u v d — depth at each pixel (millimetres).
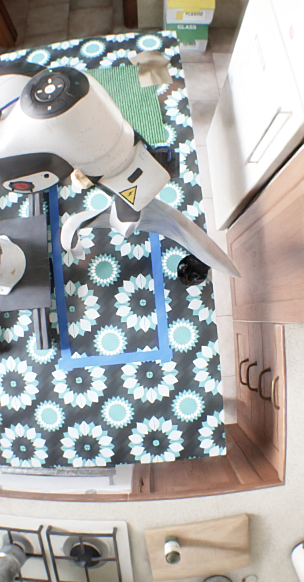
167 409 1035
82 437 1030
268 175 1024
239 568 865
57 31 1891
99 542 883
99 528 888
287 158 917
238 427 1593
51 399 1036
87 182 1037
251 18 820
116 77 1081
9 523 887
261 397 1151
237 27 1881
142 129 1070
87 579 836
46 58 1091
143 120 1072
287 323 1003
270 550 889
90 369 1040
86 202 1063
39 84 279
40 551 883
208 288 1051
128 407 1035
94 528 888
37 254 1009
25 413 1034
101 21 1893
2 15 1628
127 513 898
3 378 1038
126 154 384
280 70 722
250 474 1076
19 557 804
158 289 1051
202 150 1844
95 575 879
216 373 1039
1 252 862
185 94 1081
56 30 1891
